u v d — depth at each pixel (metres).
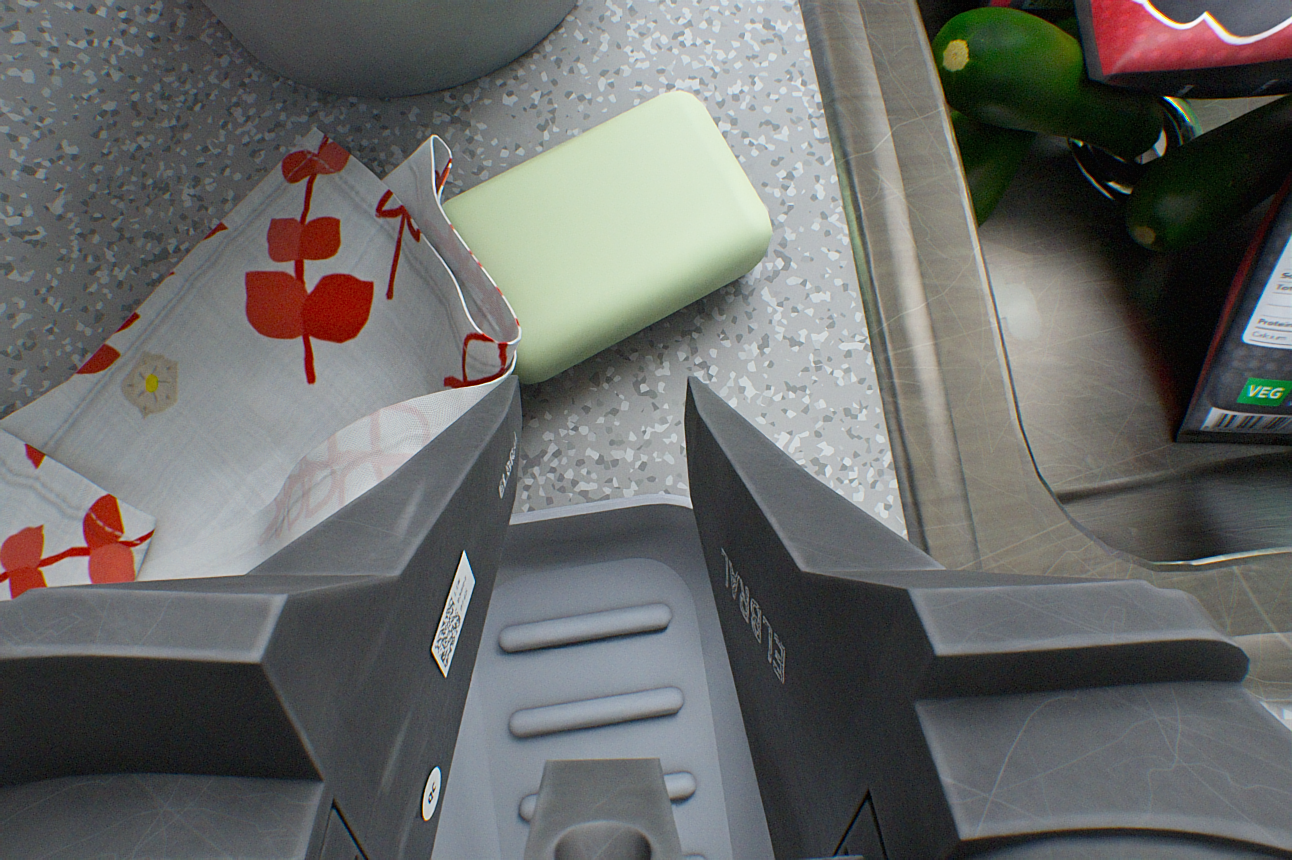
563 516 0.165
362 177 0.189
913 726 0.052
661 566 0.182
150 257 0.196
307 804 0.056
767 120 0.206
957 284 0.198
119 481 0.184
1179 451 0.368
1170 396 0.373
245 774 0.057
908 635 0.054
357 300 0.189
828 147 0.205
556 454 0.191
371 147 0.202
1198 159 0.343
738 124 0.205
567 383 0.194
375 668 0.069
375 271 0.188
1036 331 0.376
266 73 0.205
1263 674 0.183
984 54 0.271
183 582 0.060
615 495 0.190
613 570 0.181
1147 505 0.300
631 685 0.178
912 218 0.200
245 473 0.185
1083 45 0.293
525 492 0.189
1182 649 0.051
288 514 0.165
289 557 0.075
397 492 0.087
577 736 0.176
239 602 0.051
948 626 0.051
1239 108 0.398
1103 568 0.188
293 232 0.190
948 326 0.196
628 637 0.179
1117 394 0.372
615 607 0.180
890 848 0.056
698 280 0.176
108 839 0.053
